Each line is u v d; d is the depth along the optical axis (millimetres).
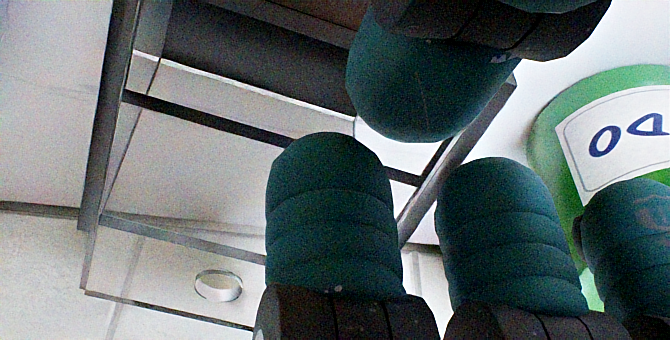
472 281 74
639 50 271
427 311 65
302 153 75
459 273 76
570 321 70
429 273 352
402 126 82
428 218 345
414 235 355
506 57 74
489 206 78
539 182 82
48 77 288
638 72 269
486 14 66
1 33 273
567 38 69
